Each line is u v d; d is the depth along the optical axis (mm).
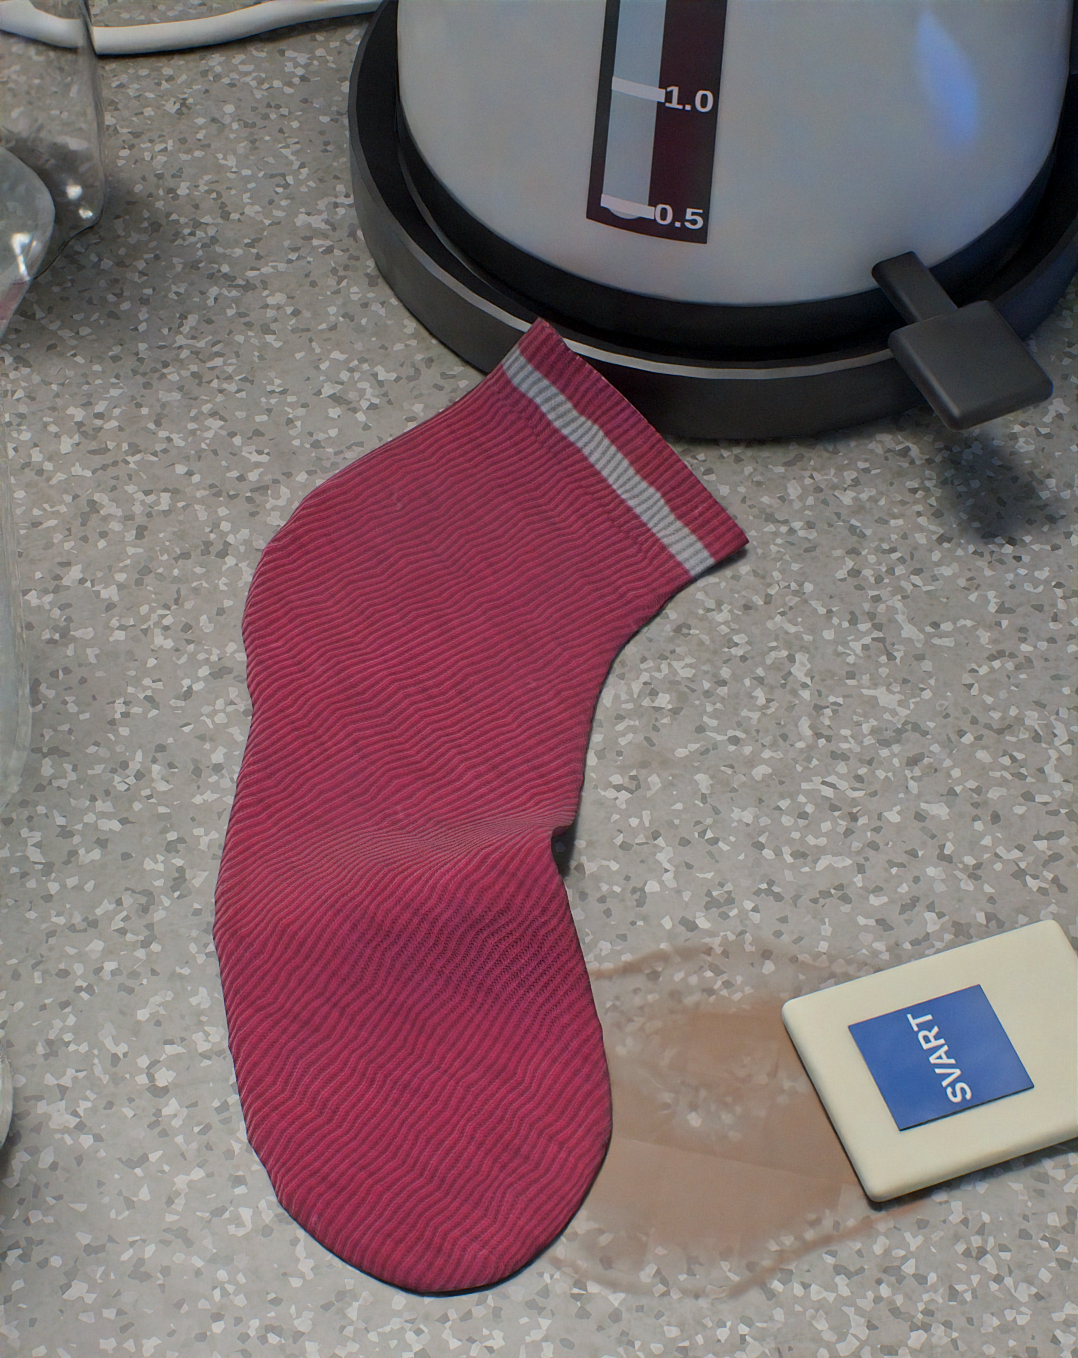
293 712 630
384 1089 575
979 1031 579
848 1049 578
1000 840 616
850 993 585
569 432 671
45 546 661
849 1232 561
